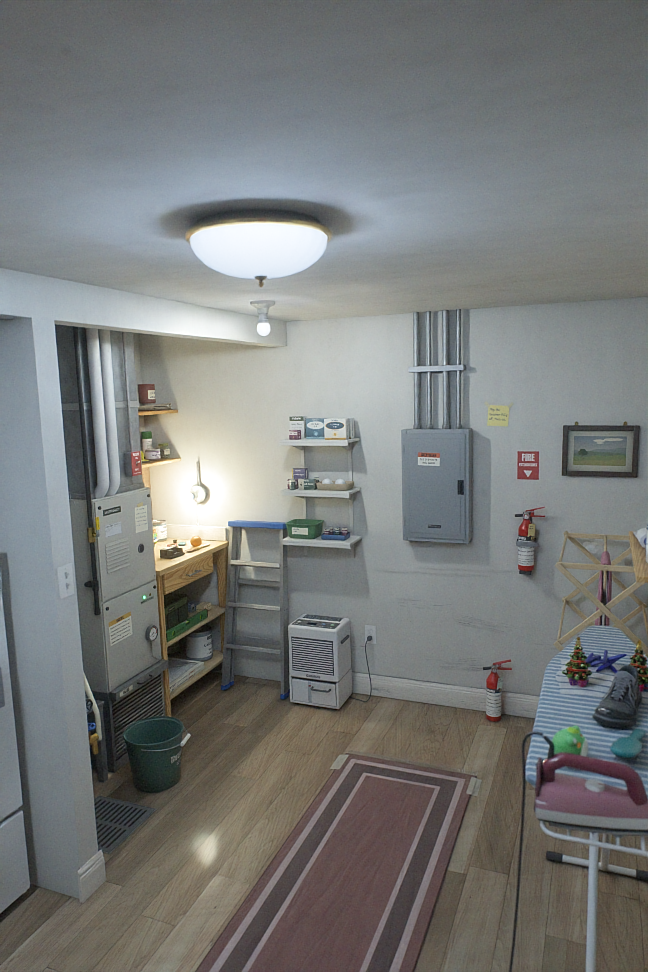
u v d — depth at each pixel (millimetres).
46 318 2311
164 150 1146
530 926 2362
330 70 876
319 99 963
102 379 3242
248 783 3274
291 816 3010
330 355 3981
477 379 3695
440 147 1170
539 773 1561
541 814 1541
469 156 1221
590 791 1530
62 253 1944
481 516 3792
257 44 805
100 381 3182
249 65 856
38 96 927
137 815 3043
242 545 4378
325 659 3949
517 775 3275
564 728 1945
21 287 2209
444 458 3709
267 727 3814
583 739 1740
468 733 3685
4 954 2308
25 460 2348
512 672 3852
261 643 4430
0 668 2359
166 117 1010
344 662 4032
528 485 3676
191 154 1169
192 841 2862
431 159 1231
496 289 2934
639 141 1169
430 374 3735
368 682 4173
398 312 3722
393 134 1104
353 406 3974
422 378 3804
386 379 3879
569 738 1726
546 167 1295
